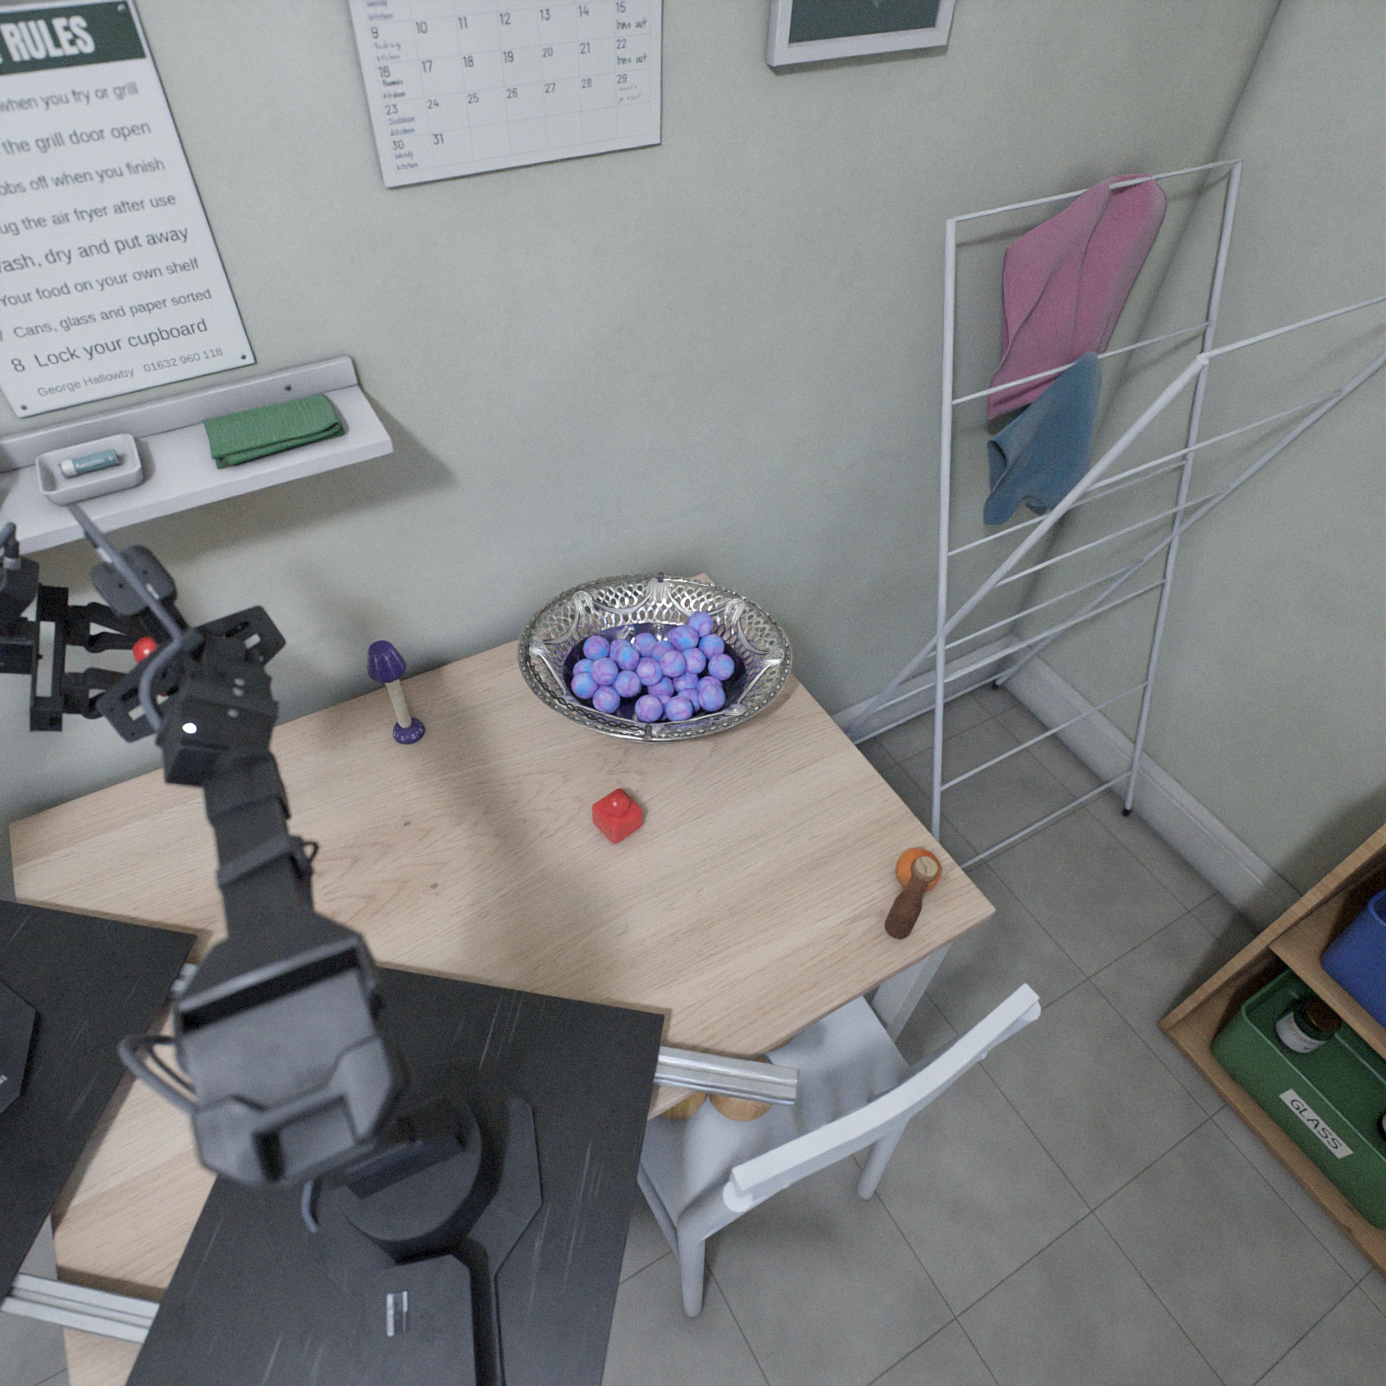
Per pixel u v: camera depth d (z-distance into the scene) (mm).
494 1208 792
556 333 1043
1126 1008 1742
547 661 1291
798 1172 790
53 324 781
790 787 1159
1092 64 1164
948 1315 1402
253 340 881
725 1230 1472
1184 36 1208
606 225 984
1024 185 1249
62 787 1121
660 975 987
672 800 1140
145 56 691
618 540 1322
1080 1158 1560
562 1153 832
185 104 729
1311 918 1452
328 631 1168
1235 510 1598
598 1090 870
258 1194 800
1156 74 1230
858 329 1277
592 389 1121
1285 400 1453
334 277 879
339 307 901
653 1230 1469
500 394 1061
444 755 1175
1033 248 1223
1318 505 1467
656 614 1266
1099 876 1935
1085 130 1235
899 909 983
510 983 975
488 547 1208
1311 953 1411
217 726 599
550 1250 779
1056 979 1777
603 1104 861
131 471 809
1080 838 1998
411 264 908
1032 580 2084
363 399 935
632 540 1337
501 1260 766
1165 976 1788
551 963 992
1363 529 1419
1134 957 1813
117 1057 874
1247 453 1541
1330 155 1271
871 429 1438
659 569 1410
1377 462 1365
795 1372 1348
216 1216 787
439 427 1050
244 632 766
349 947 494
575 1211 800
